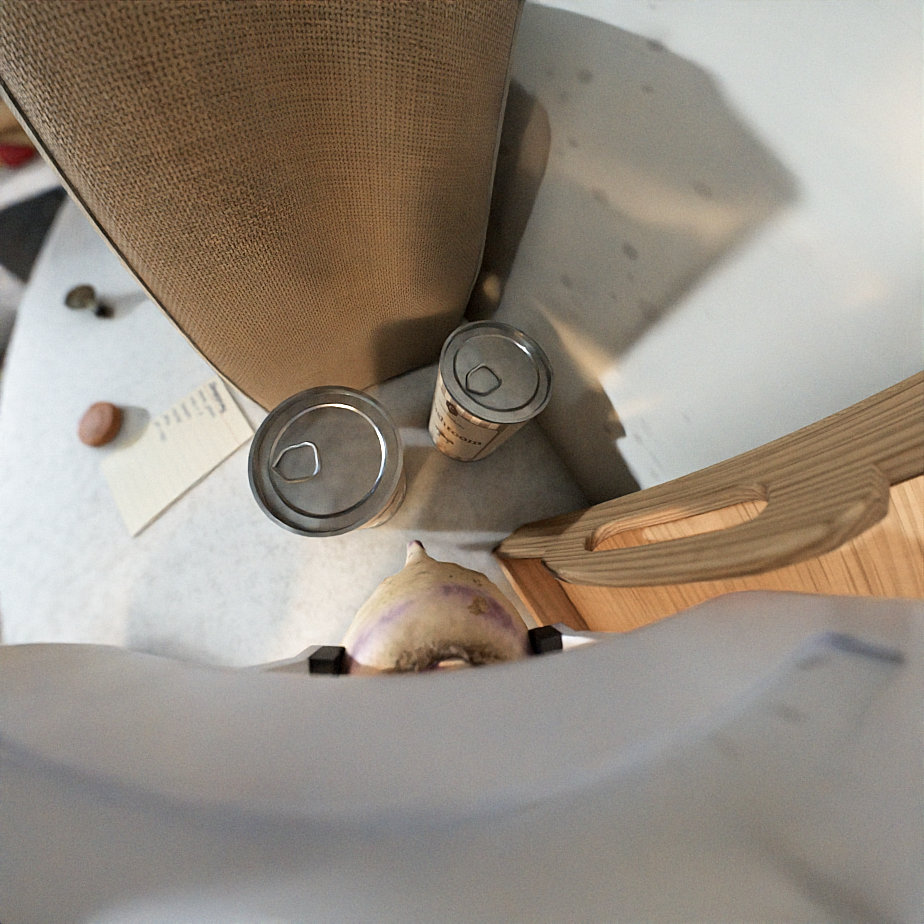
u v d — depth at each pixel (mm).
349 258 127
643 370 156
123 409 161
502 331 177
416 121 78
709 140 74
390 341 197
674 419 151
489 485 241
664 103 77
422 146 88
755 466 81
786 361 88
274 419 114
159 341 193
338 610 167
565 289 179
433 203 116
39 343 140
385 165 91
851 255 55
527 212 172
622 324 155
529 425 279
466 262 168
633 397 171
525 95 122
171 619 124
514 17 61
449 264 162
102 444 142
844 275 59
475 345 166
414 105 72
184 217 59
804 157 53
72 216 195
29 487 105
